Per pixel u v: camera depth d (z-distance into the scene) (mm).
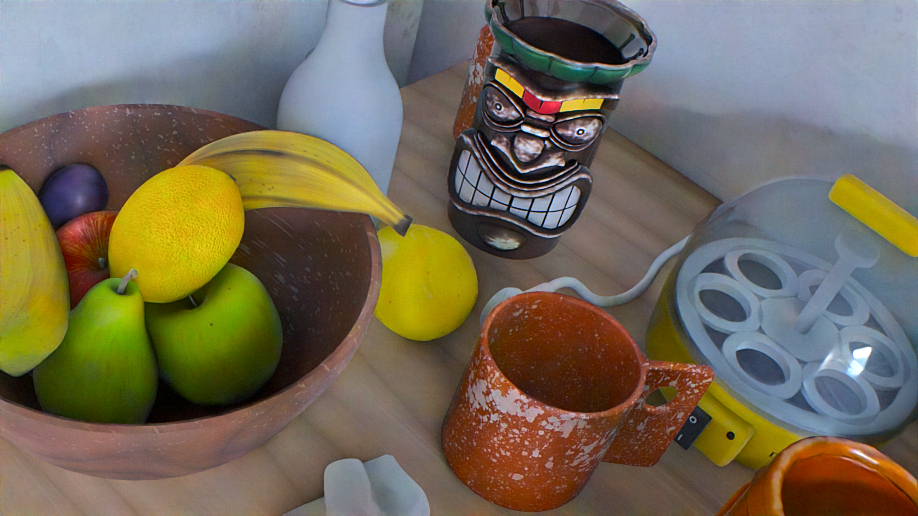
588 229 614
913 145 504
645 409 463
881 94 504
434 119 682
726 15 562
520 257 589
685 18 587
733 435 462
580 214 567
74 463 432
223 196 435
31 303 421
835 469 319
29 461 509
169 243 434
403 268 514
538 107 493
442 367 544
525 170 528
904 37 474
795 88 550
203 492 497
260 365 478
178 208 430
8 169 491
